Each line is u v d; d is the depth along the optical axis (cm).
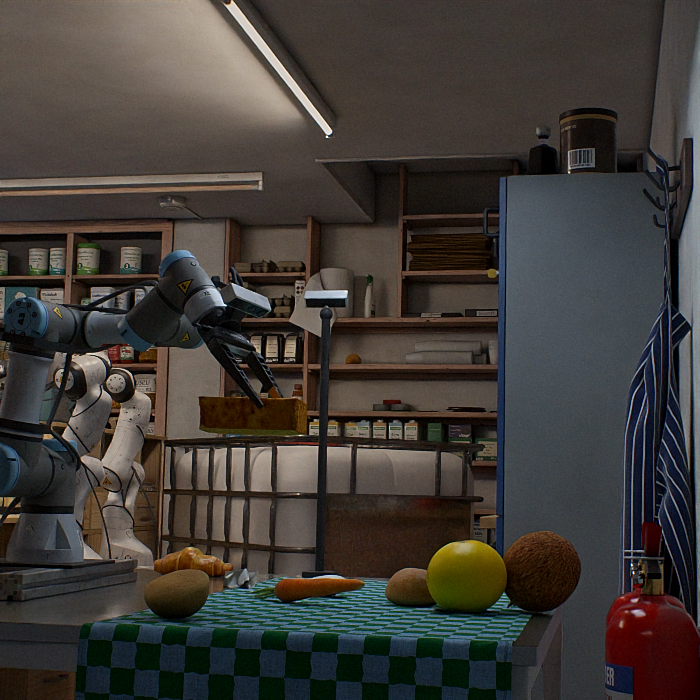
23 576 190.5
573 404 311.1
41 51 451.4
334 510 496.3
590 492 307.9
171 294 194.3
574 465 309.4
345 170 647.5
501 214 320.3
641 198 313.5
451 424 693.6
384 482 515.2
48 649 160.7
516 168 690.5
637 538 251.7
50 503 211.9
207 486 550.8
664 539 256.0
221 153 583.5
